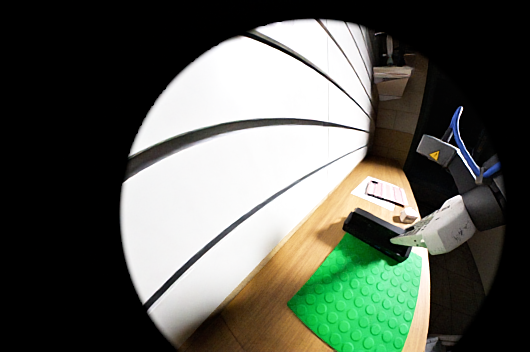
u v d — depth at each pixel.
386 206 0.340
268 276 0.190
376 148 1.043
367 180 0.502
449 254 0.571
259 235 0.150
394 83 0.351
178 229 0.056
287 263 0.212
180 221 0.057
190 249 0.068
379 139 0.960
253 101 0.070
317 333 0.113
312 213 0.334
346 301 0.148
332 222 0.297
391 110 0.701
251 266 0.152
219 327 0.104
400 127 0.756
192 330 0.064
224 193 0.088
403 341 0.081
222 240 0.102
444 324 0.249
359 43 0.123
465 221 0.051
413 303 0.121
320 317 0.132
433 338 0.182
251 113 0.075
